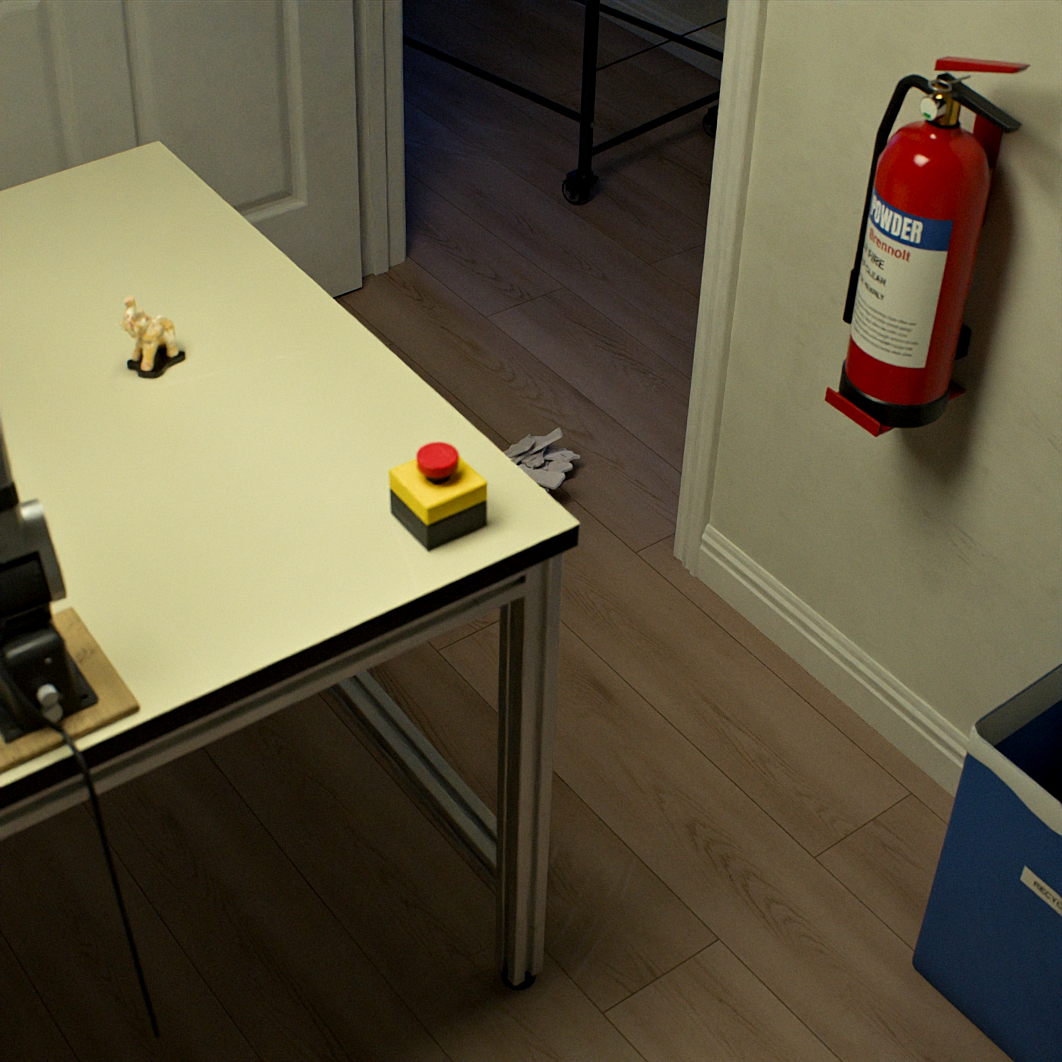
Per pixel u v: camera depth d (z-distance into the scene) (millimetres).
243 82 2858
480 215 3547
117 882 1426
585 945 2151
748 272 2314
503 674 1739
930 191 1774
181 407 1717
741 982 2112
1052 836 1786
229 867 2224
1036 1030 1952
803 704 2493
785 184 2177
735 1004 2086
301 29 2865
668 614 2632
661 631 2602
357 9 2966
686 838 2292
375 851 2257
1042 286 1877
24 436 1673
